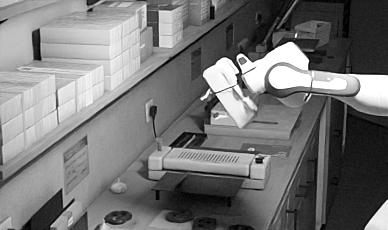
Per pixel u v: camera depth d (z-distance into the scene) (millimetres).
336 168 5290
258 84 2412
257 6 5795
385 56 6788
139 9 2752
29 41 2446
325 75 2262
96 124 2973
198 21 3450
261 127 3723
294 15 6946
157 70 3653
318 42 5308
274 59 2396
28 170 2464
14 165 1848
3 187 2318
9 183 2351
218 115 2483
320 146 4645
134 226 2789
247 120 2466
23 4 1834
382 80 2253
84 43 2422
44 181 2579
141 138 3486
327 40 5665
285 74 2281
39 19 2500
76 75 2250
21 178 2423
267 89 2312
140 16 2772
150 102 3542
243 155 3184
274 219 2908
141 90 3440
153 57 2883
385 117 6902
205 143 3635
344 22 8169
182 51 4035
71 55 2442
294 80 2275
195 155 3184
